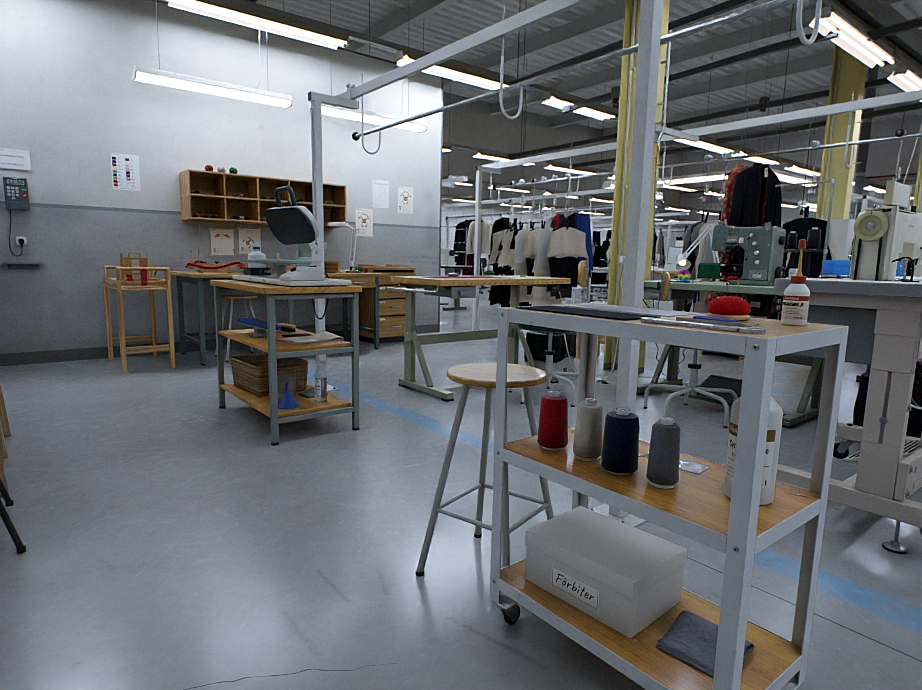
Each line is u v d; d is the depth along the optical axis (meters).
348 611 1.499
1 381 4.039
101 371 4.439
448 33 14.808
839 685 1.268
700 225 4.831
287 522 1.991
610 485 1.151
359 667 1.295
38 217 4.578
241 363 3.250
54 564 1.697
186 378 4.248
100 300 4.913
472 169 21.210
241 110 5.410
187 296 5.334
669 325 1.033
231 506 2.109
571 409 3.572
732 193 4.572
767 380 0.886
